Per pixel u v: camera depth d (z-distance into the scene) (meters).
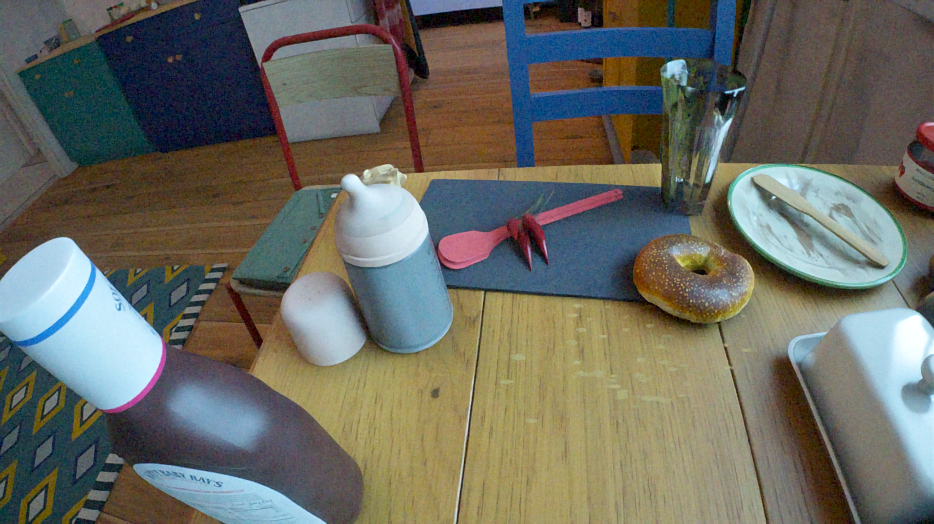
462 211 0.500
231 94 2.380
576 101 0.812
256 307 1.520
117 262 1.870
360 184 0.290
